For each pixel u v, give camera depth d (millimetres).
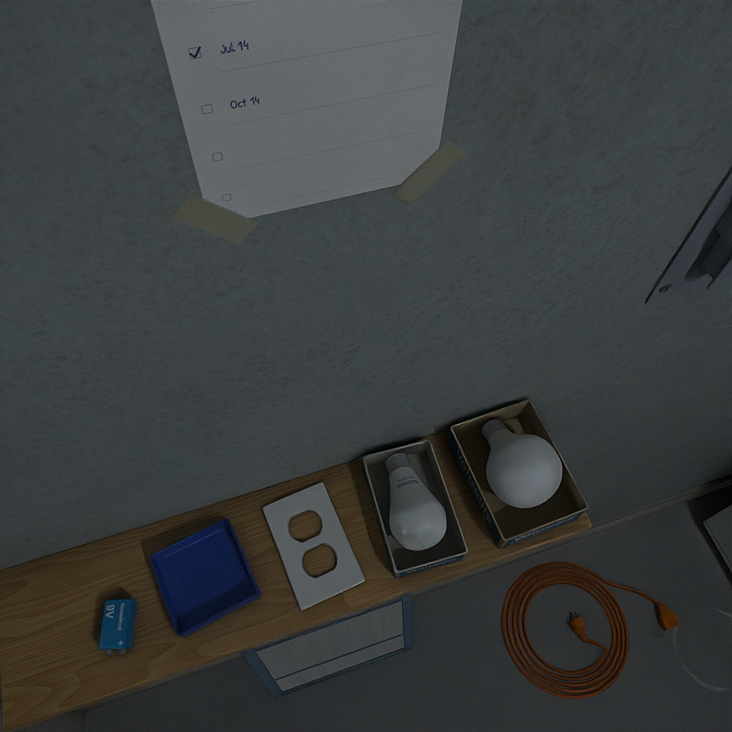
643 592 1625
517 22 304
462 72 318
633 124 391
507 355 615
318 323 465
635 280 568
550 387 724
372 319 484
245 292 409
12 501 545
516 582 1630
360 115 319
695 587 1630
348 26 277
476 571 1599
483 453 718
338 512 689
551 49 323
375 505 667
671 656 1554
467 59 312
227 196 336
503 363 628
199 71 273
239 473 649
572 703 1506
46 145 280
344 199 366
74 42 247
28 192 297
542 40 317
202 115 291
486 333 563
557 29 314
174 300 393
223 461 613
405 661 1551
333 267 416
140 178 310
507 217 430
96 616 639
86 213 317
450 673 1538
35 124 270
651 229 503
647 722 1487
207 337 436
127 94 272
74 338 394
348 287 440
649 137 407
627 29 328
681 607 1608
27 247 323
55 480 538
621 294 582
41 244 325
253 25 263
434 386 622
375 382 574
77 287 358
